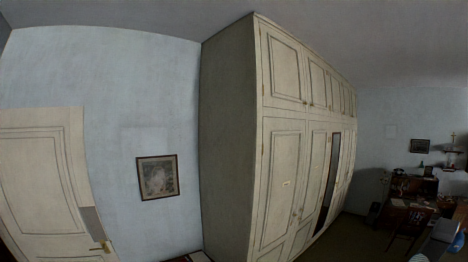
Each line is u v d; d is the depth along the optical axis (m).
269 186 0.955
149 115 1.116
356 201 2.500
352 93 2.312
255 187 0.895
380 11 0.508
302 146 1.187
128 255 0.966
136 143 1.070
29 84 0.549
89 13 0.598
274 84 0.942
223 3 0.747
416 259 0.379
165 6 0.732
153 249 1.114
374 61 1.250
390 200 1.585
